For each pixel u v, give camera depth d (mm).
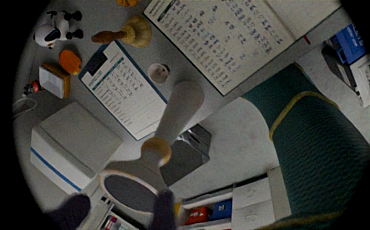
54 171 519
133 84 484
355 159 290
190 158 1436
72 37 409
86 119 567
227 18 334
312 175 375
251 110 1449
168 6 345
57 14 358
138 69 456
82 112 570
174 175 1617
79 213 97
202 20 346
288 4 296
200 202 2206
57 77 481
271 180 1641
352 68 684
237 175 1925
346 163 299
